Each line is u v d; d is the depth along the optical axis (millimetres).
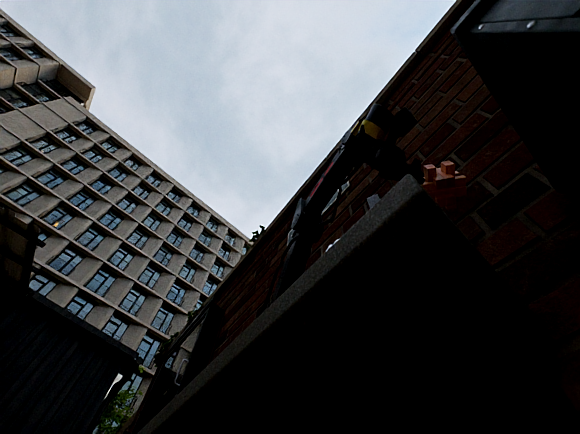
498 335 396
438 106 984
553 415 350
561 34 227
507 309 370
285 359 464
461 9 1249
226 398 542
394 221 317
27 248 2149
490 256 530
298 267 713
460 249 329
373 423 548
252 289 1632
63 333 2848
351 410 528
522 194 544
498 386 413
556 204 481
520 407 380
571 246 430
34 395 2450
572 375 355
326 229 1226
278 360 467
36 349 2647
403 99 1273
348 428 564
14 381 2424
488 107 761
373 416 533
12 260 2382
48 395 2522
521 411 377
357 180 1220
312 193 800
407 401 498
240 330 1433
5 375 2411
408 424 495
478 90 846
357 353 441
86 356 2872
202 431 622
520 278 466
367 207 1020
